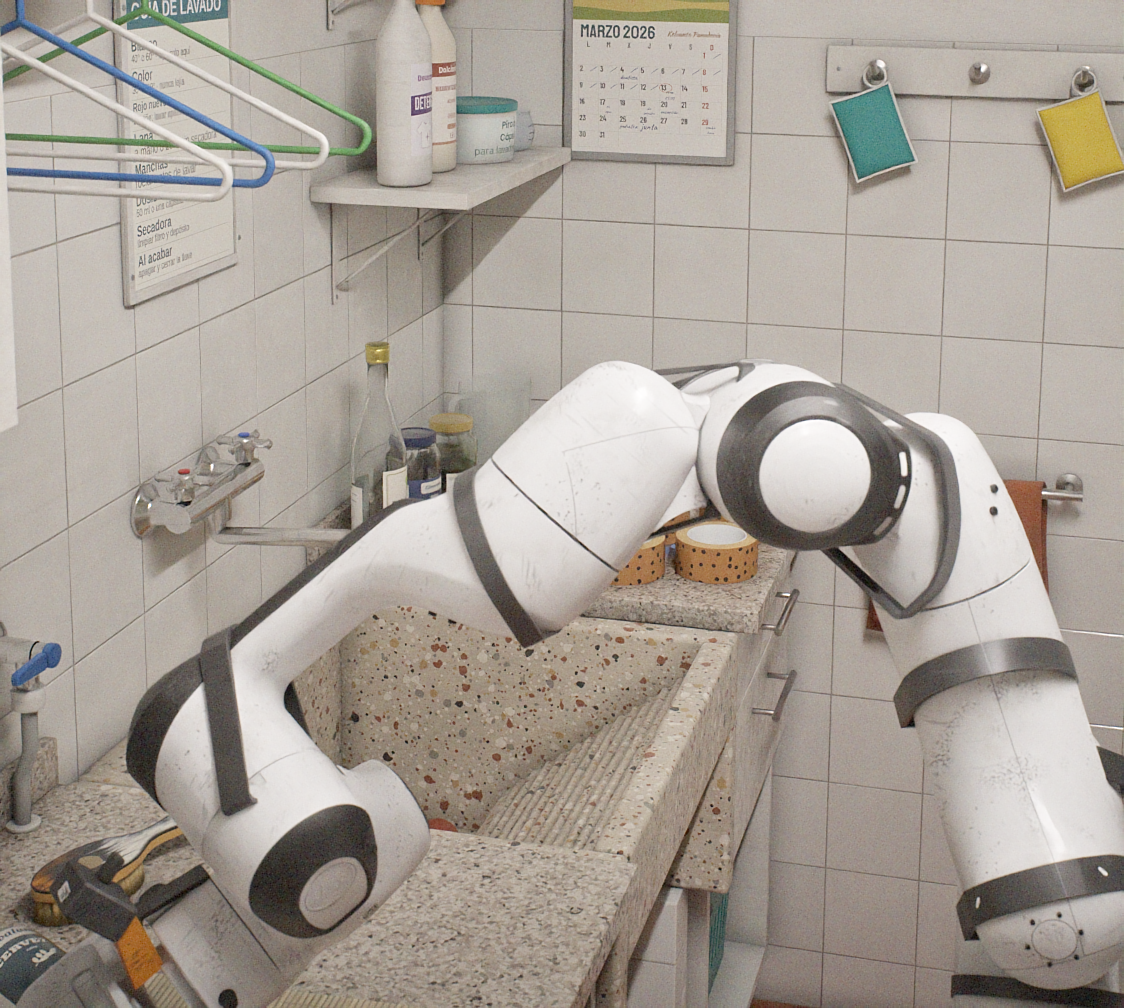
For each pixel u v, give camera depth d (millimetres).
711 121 2833
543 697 2381
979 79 2708
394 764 2451
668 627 2353
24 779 1774
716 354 2896
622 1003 1788
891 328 2821
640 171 2879
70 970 1232
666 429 1143
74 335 1888
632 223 2897
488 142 2666
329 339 2540
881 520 1131
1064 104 2659
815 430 1096
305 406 2473
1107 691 2829
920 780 2926
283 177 2365
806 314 2850
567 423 1145
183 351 2123
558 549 1125
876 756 2938
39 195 1811
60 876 1159
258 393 2326
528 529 1124
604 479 1129
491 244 2959
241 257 2258
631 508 1138
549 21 2877
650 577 2453
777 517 1098
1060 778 1159
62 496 1883
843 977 3013
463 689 2408
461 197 2395
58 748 1901
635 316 2920
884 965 2992
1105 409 2761
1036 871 1123
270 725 1167
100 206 1925
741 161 2837
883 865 2965
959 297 2788
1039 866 1124
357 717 2453
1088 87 2676
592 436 1135
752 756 2628
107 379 1959
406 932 1610
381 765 1239
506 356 2983
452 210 2966
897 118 2718
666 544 2598
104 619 1979
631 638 2338
